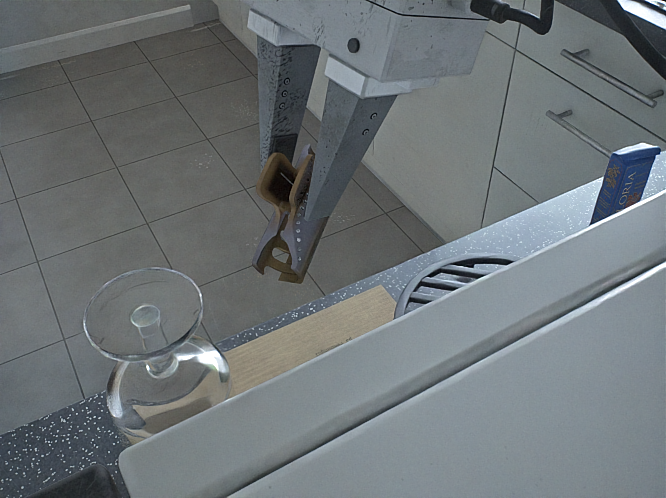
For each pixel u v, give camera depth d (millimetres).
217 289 1839
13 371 1648
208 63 2765
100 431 500
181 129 2413
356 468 195
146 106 2530
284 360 540
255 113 2484
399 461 197
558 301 244
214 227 2025
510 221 665
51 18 2708
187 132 2399
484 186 1565
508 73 1353
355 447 200
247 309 1784
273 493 190
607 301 241
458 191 1672
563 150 1291
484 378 218
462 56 300
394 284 605
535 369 220
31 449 490
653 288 245
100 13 2793
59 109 2523
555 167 1328
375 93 306
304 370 223
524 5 1253
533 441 201
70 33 2775
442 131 1640
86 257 1938
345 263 1905
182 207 2095
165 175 2216
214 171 2229
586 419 206
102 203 2115
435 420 207
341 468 195
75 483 195
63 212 2086
